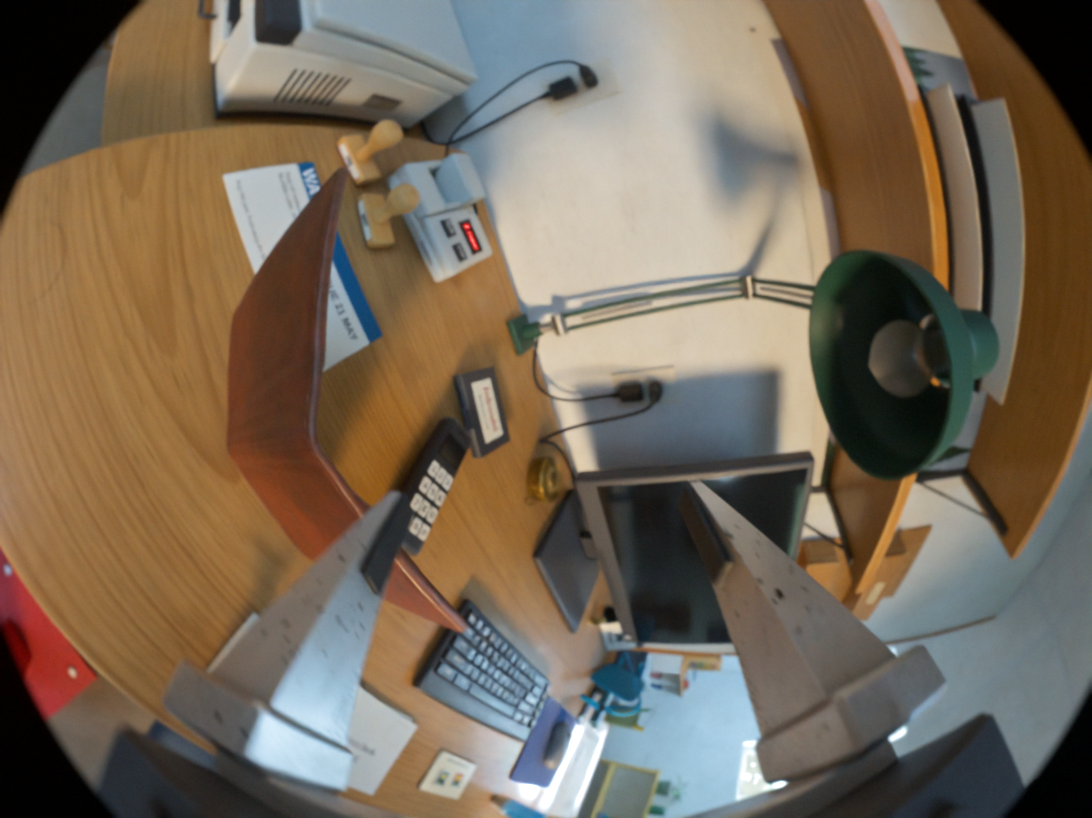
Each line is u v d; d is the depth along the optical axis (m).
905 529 0.478
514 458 0.508
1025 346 0.172
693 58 0.265
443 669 0.302
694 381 0.533
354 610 0.061
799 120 0.262
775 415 0.504
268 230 0.184
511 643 0.446
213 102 0.122
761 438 0.535
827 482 0.518
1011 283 0.094
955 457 0.365
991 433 0.277
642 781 2.014
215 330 0.156
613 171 0.405
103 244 0.060
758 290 0.420
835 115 0.199
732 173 0.347
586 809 1.856
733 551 0.068
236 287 0.168
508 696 0.394
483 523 0.427
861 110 0.151
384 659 0.256
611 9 0.246
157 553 0.105
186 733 0.069
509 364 0.515
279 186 0.183
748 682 0.053
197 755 0.136
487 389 0.436
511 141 0.421
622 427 0.631
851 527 0.394
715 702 2.545
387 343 0.311
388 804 0.186
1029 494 0.170
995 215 0.086
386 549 0.078
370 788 0.176
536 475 0.523
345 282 0.262
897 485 0.262
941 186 0.114
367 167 0.253
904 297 0.128
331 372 0.253
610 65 0.305
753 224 0.374
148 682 0.064
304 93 0.189
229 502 0.163
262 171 0.164
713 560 0.074
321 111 0.238
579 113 0.367
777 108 0.266
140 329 0.102
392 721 0.235
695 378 0.530
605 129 0.372
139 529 0.096
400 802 0.199
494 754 0.357
